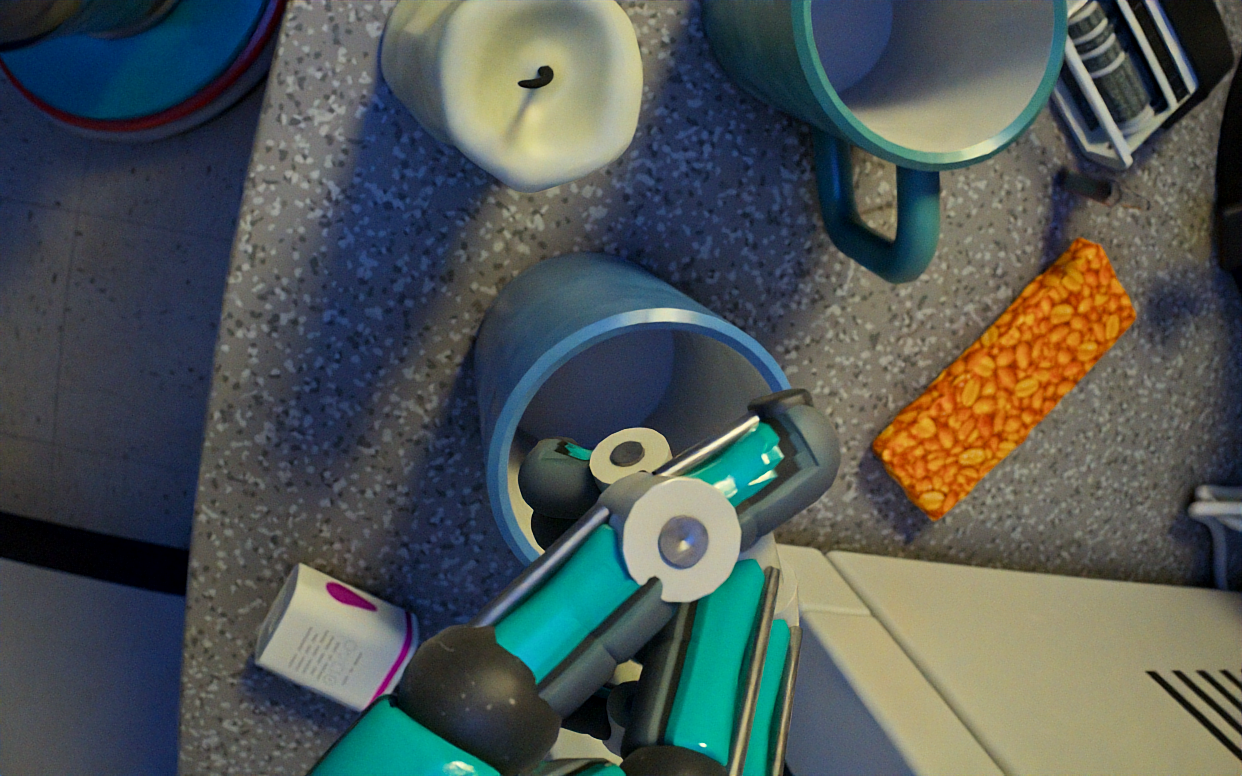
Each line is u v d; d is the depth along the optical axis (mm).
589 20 204
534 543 266
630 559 89
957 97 282
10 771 797
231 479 329
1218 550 457
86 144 1074
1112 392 410
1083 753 274
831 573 358
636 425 351
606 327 247
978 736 276
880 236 298
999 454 386
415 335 329
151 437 1213
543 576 92
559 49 208
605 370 342
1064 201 373
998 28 273
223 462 326
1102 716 299
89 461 1200
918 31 311
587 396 343
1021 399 380
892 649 312
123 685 989
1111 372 406
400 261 320
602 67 208
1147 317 402
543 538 134
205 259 1160
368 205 311
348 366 327
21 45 613
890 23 325
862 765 274
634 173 329
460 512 353
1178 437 431
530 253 329
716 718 92
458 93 198
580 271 300
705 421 319
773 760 105
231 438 324
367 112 301
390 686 339
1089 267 368
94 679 978
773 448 95
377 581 354
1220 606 430
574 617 89
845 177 319
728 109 329
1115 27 331
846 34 323
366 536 348
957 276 371
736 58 294
